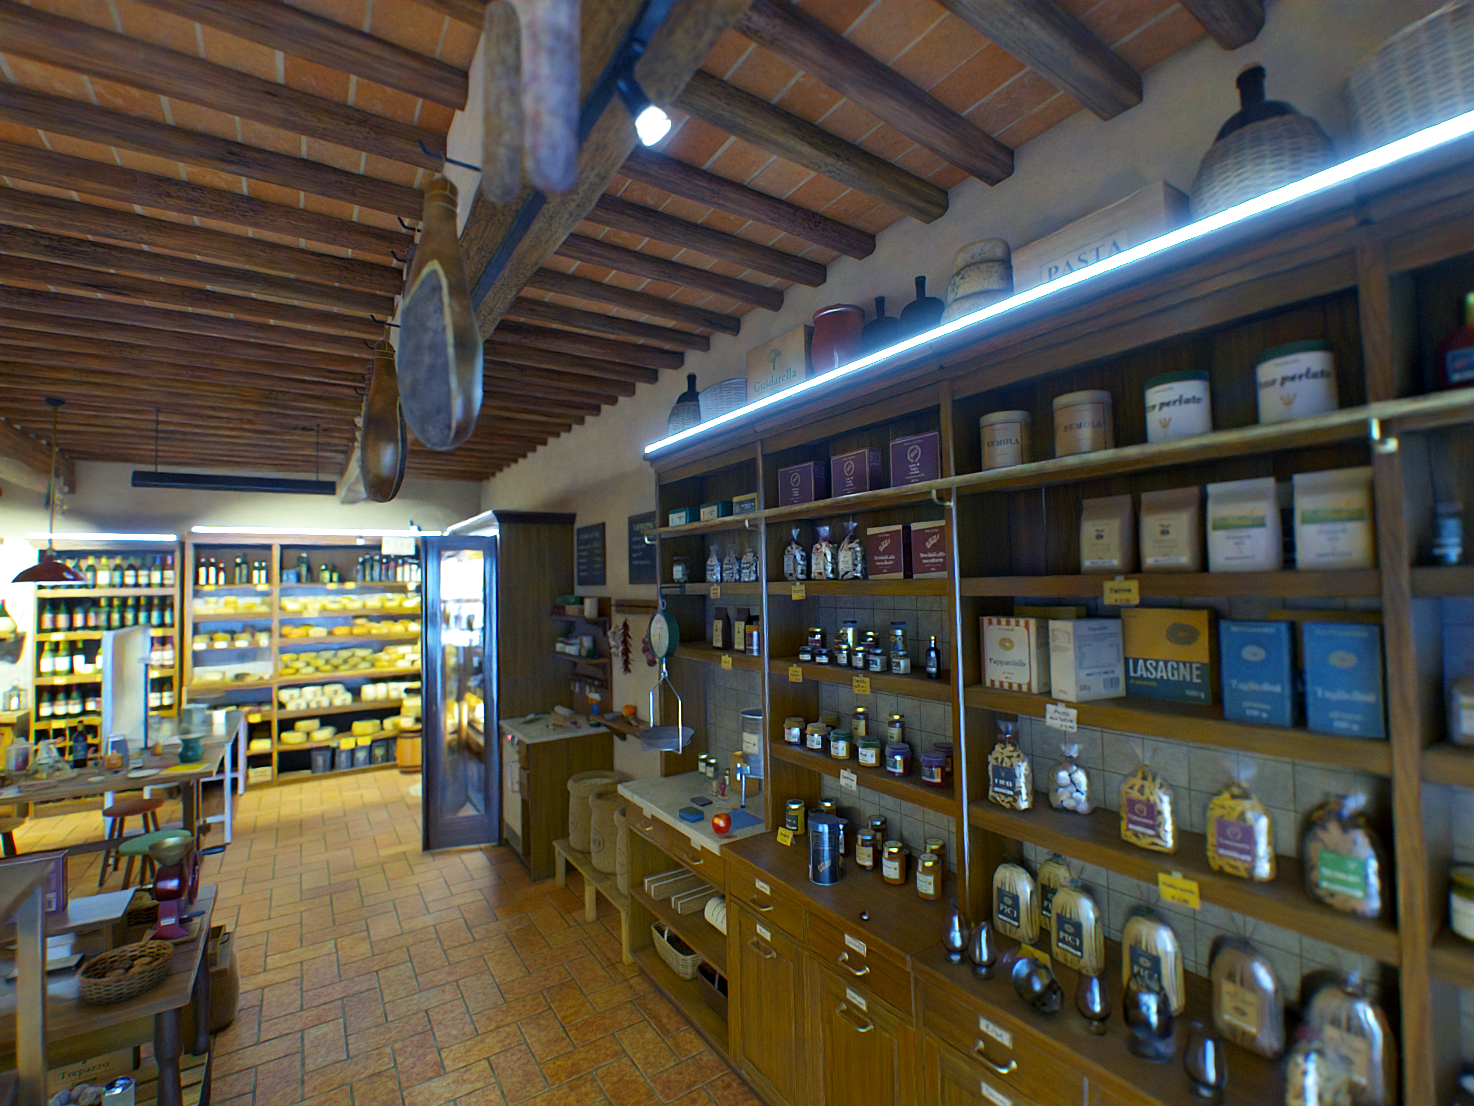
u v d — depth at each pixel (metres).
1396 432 1.063
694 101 1.639
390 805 5.581
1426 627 1.121
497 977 3.079
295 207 2.150
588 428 4.859
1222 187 1.282
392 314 2.879
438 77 1.562
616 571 4.410
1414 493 1.120
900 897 1.955
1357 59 1.304
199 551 6.249
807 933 2.018
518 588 4.830
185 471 6.229
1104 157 1.737
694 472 3.013
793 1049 2.076
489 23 1.048
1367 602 1.286
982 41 1.546
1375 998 1.263
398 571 6.968
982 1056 1.455
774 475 2.599
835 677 2.214
